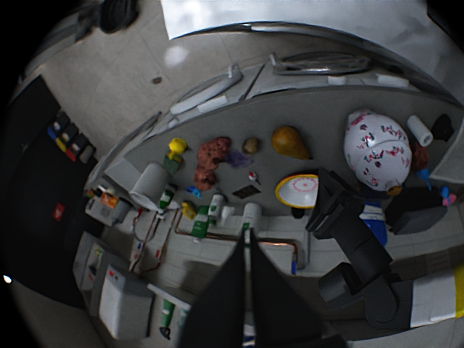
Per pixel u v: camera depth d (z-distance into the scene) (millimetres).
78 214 1253
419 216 352
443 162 256
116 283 606
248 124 381
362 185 390
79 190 1729
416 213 361
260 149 452
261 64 792
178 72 924
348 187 248
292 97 295
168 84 1018
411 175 373
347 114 293
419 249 442
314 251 674
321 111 307
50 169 1068
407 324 65
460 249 272
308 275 622
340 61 335
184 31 167
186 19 143
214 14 141
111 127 1461
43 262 729
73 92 799
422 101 171
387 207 574
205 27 164
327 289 195
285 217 827
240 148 461
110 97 1049
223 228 923
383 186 220
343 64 335
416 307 67
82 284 752
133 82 950
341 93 254
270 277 64
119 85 944
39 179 837
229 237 874
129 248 1140
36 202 776
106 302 542
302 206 611
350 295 157
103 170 1060
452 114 129
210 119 380
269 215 847
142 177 544
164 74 927
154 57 770
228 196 737
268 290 57
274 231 804
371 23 93
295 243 729
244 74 699
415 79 313
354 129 240
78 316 635
